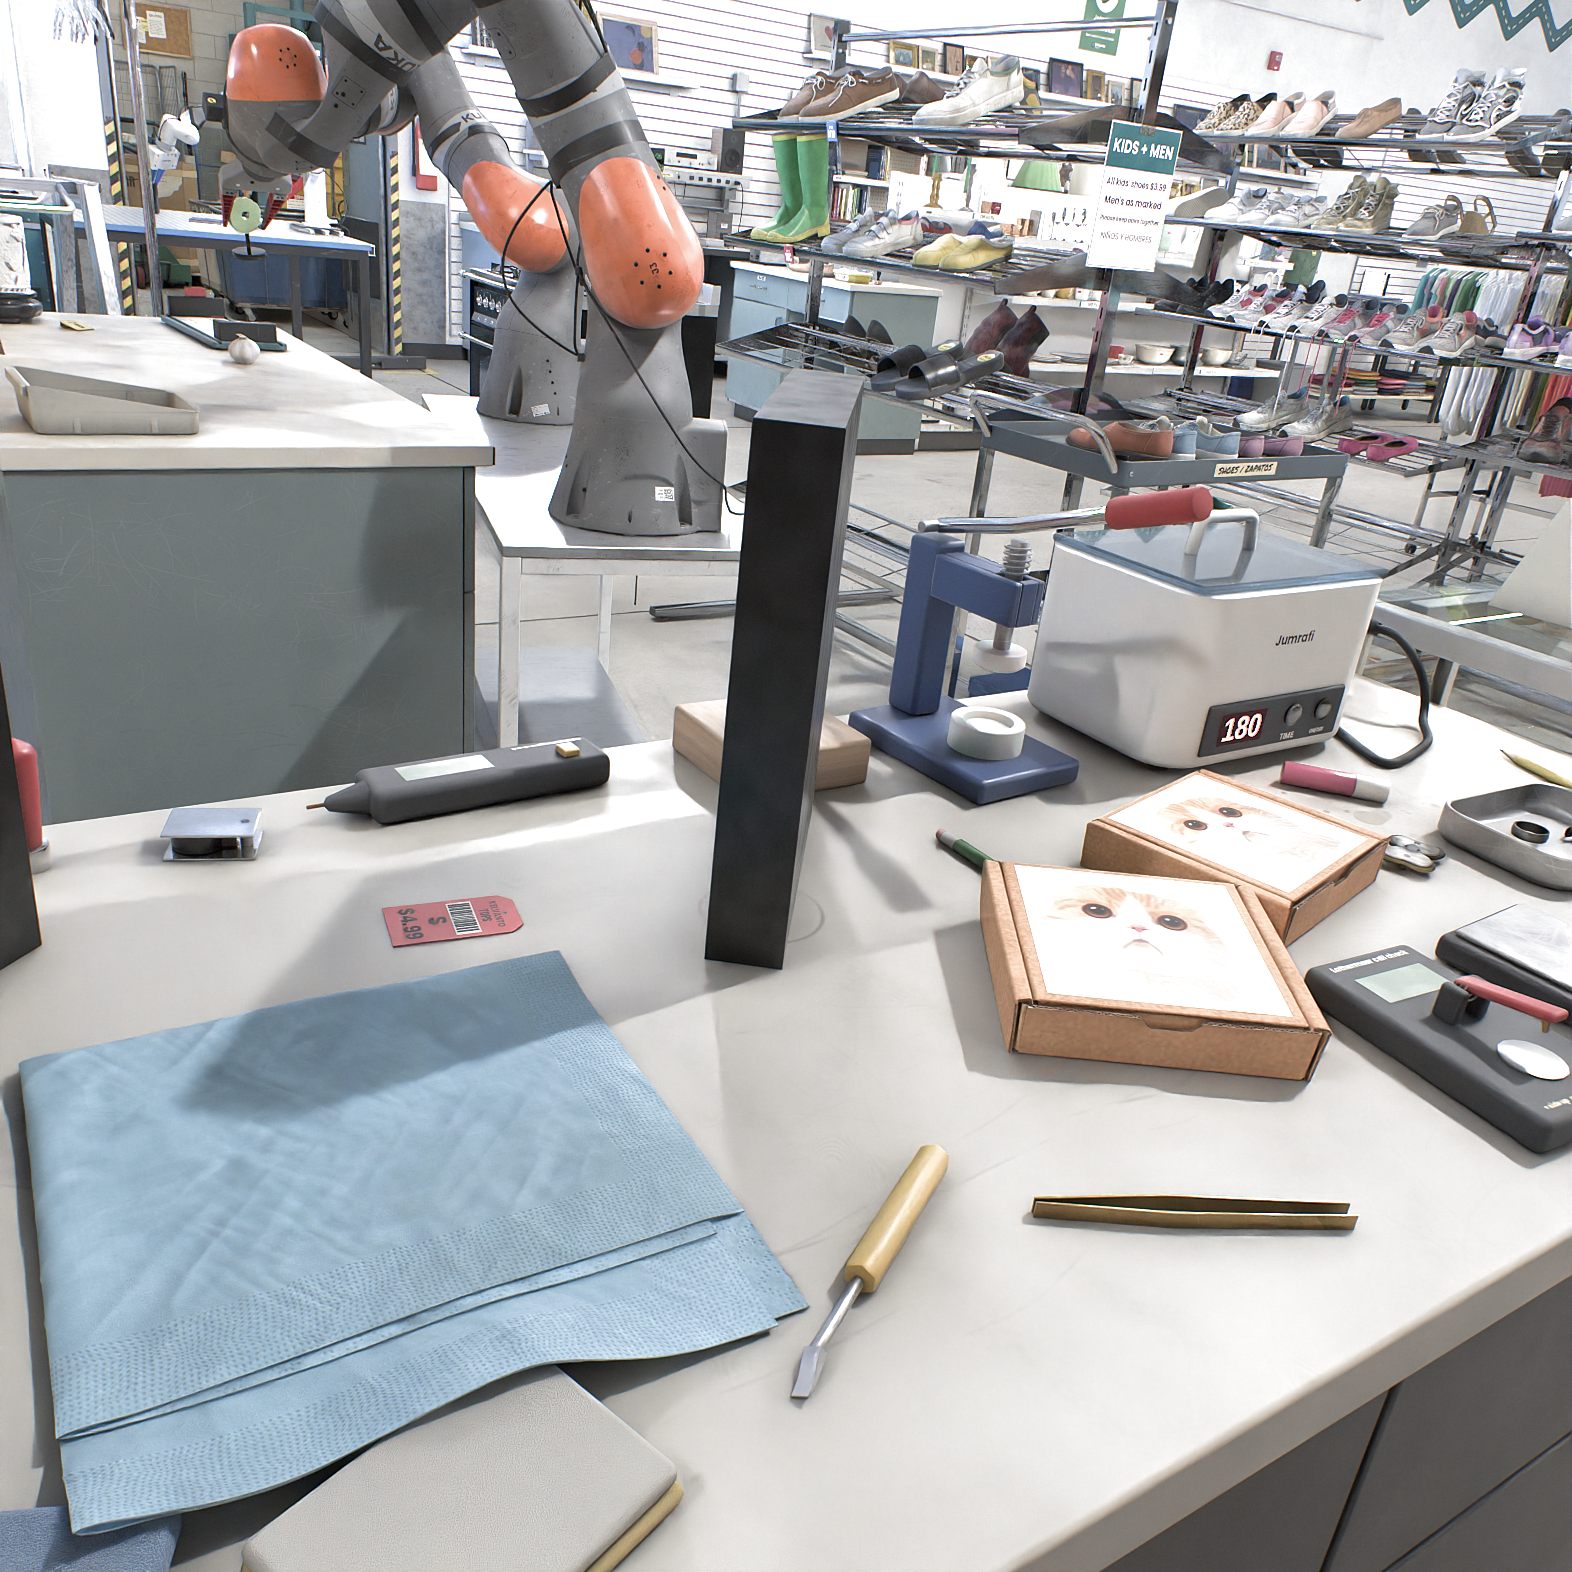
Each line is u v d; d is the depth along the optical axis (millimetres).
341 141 1804
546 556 1803
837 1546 351
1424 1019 593
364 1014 534
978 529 815
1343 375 10851
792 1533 353
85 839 653
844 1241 453
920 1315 427
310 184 6084
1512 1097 545
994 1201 479
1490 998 579
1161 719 855
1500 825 848
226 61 13113
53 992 537
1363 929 704
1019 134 2719
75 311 5192
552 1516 337
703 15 8847
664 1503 351
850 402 574
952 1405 396
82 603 1716
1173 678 842
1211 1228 478
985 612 809
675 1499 354
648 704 3422
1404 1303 455
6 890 540
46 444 1631
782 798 572
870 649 4039
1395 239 3904
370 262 8588
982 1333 422
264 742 1917
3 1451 353
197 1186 441
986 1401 399
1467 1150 537
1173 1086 556
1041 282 2899
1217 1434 397
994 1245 459
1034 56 10338
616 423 1866
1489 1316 484
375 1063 509
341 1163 457
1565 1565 788
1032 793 826
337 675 1936
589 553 1821
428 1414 360
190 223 5822
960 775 806
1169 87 11161
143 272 10568
